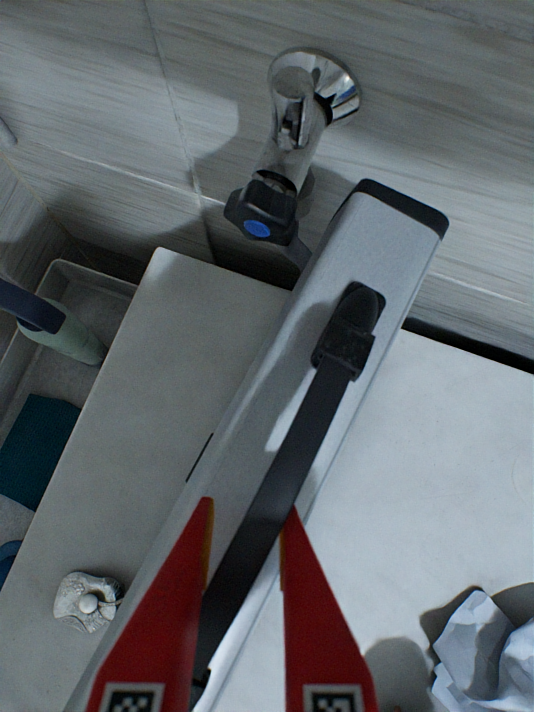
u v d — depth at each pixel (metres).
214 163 0.421
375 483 0.459
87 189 0.561
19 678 0.416
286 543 0.172
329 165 0.369
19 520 0.623
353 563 0.441
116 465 0.461
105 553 0.442
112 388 0.479
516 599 0.435
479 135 0.292
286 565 0.163
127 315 0.498
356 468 0.462
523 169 0.305
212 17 0.279
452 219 0.378
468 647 0.406
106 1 0.294
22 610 0.430
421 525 0.450
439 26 0.237
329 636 0.138
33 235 0.657
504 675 0.377
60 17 0.319
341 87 0.283
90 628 0.413
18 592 0.433
